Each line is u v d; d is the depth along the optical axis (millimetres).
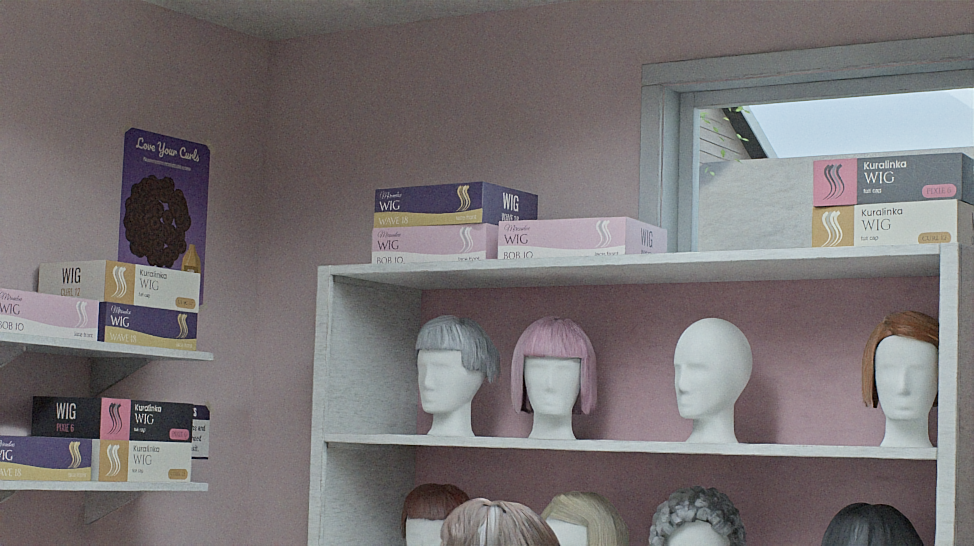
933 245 3459
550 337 4089
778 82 4258
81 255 4455
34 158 4325
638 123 4392
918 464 3863
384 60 4856
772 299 4100
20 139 4286
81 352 4233
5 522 4216
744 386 3870
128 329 4207
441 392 4190
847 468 3956
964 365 3445
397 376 4561
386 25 4865
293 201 4989
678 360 3852
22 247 4286
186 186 4790
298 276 4953
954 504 3384
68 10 4428
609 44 4460
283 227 5001
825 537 3625
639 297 4297
